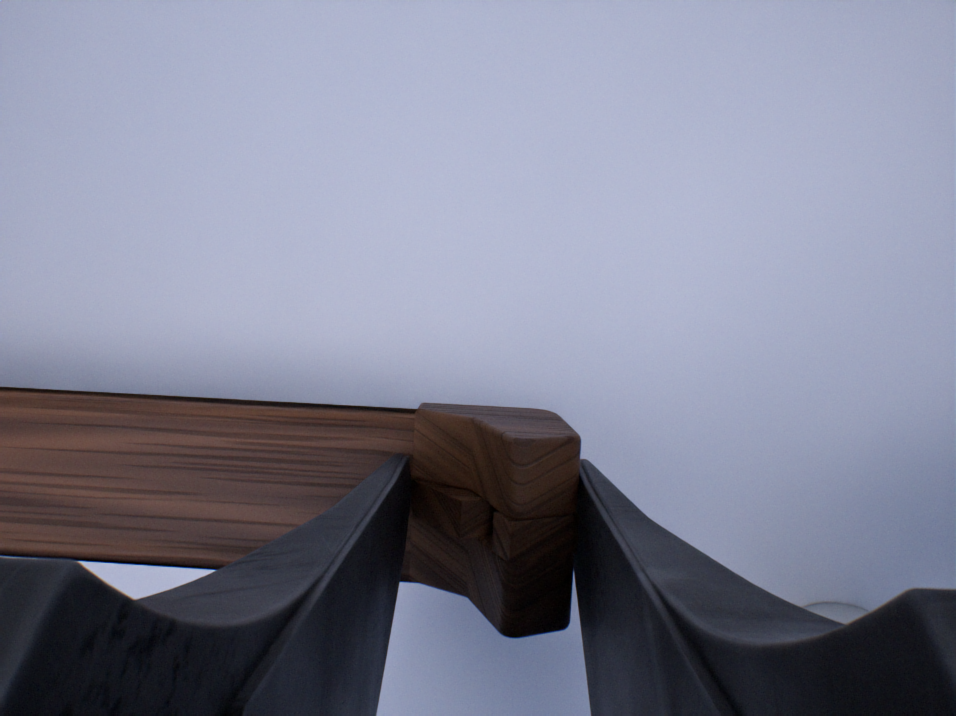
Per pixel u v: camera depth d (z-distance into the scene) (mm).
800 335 202
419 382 210
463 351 209
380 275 213
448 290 211
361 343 212
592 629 124
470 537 146
